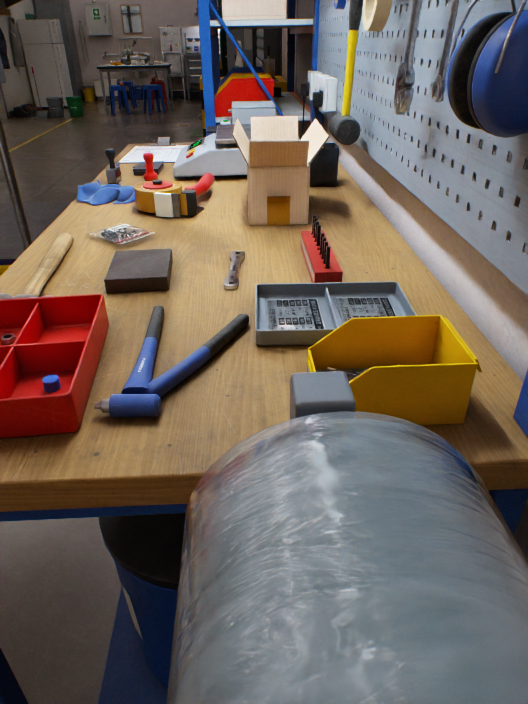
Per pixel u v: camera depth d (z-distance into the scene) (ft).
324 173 4.509
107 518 2.573
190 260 3.126
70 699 3.468
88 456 1.674
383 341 1.991
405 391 1.703
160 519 2.563
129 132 24.150
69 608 4.022
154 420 1.826
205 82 6.306
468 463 1.628
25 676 3.597
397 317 1.940
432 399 1.725
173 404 1.904
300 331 2.206
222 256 3.175
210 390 1.976
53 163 18.392
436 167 2.512
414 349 2.017
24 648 3.763
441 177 2.455
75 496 1.624
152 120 27.515
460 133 2.228
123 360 2.169
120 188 4.246
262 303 2.581
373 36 3.573
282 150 3.356
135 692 2.998
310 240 3.090
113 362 2.157
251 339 2.303
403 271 2.935
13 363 1.984
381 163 3.476
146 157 4.758
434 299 2.621
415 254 3.157
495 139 1.928
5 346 1.998
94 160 18.739
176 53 35.982
